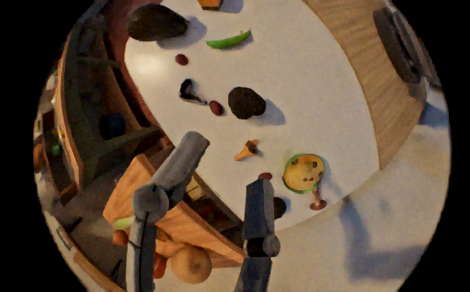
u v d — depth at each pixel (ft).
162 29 0.353
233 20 0.437
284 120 0.600
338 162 0.659
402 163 0.623
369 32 0.311
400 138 0.518
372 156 0.629
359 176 0.687
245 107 0.476
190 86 0.548
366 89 0.462
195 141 0.178
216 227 1.578
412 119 0.439
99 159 2.461
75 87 0.976
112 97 2.640
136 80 0.548
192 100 0.544
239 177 0.722
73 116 0.986
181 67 0.531
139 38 0.344
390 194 0.586
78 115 1.123
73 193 1.100
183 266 0.616
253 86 0.555
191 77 0.549
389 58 0.336
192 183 1.698
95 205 1.763
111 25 1.900
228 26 0.451
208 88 0.566
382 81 0.419
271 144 0.646
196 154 0.169
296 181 0.579
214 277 0.971
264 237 0.172
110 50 2.475
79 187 1.178
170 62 0.520
